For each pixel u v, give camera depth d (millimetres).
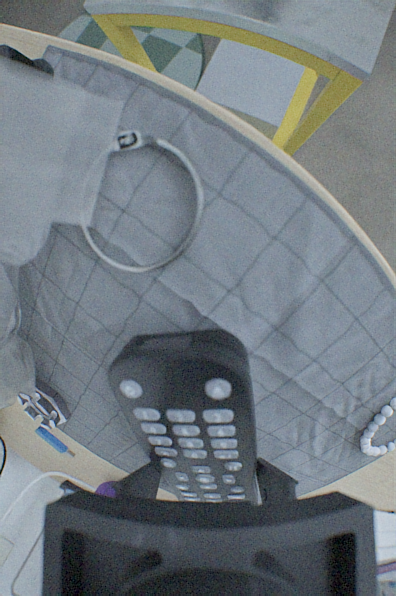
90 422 147
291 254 80
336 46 94
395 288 77
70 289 102
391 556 100
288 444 122
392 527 143
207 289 91
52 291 105
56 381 135
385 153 564
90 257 94
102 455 169
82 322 109
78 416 147
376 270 75
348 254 76
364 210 667
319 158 634
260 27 103
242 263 85
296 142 310
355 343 89
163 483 173
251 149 69
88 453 177
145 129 71
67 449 180
